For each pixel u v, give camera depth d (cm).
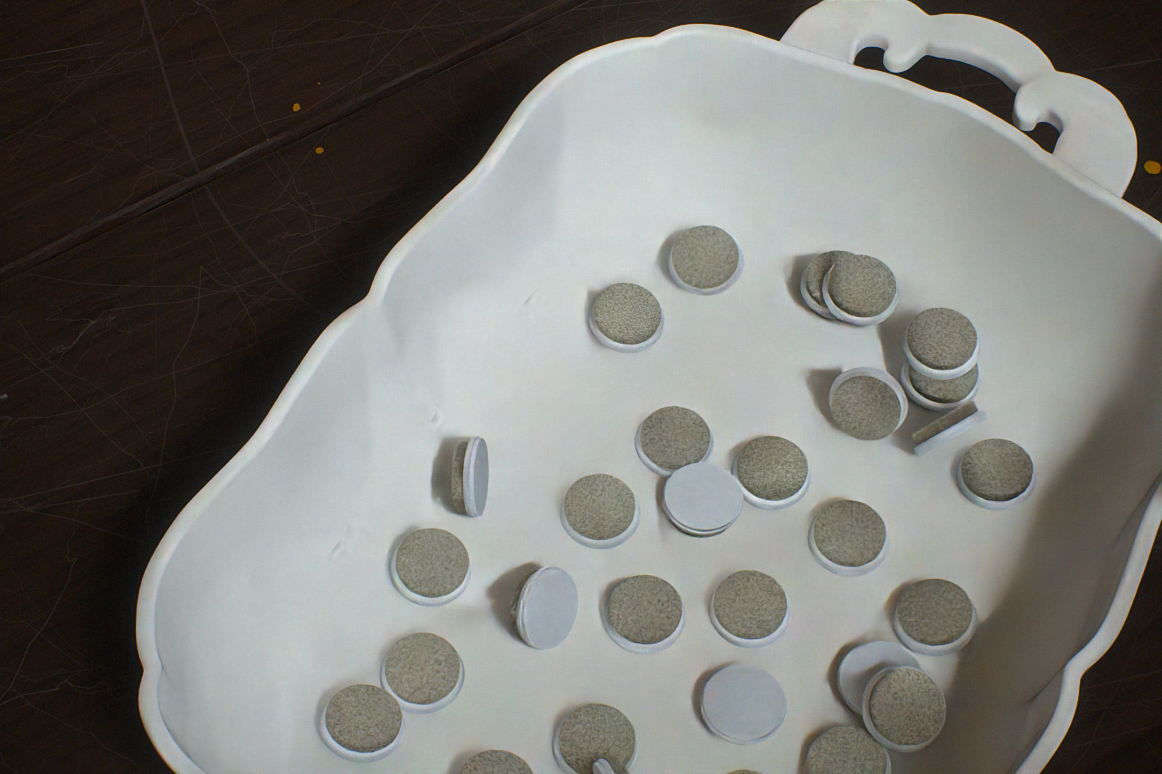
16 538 72.7
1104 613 64.0
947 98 74.0
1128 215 71.3
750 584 70.3
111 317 77.8
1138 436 72.5
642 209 78.9
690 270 77.0
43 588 71.7
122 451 74.7
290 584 69.4
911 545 72.1
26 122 82.7
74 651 70.5
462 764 67.5
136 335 77.4
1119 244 72.3
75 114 83.0
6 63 84.4
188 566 65.0
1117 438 73.1
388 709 67.5
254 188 81.2
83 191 80.9
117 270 79.0
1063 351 75.4
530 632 68.3
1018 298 76.1
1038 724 63.2
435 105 83.6
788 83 75.8
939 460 74.0
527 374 75.4
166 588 63.8
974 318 76.7
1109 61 85.5
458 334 74.4
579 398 75.1
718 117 78.2
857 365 76.1
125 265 79.1
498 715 68.4
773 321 77.1
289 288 78.7
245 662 68.0
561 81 74.3
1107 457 73.0
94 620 71.1
